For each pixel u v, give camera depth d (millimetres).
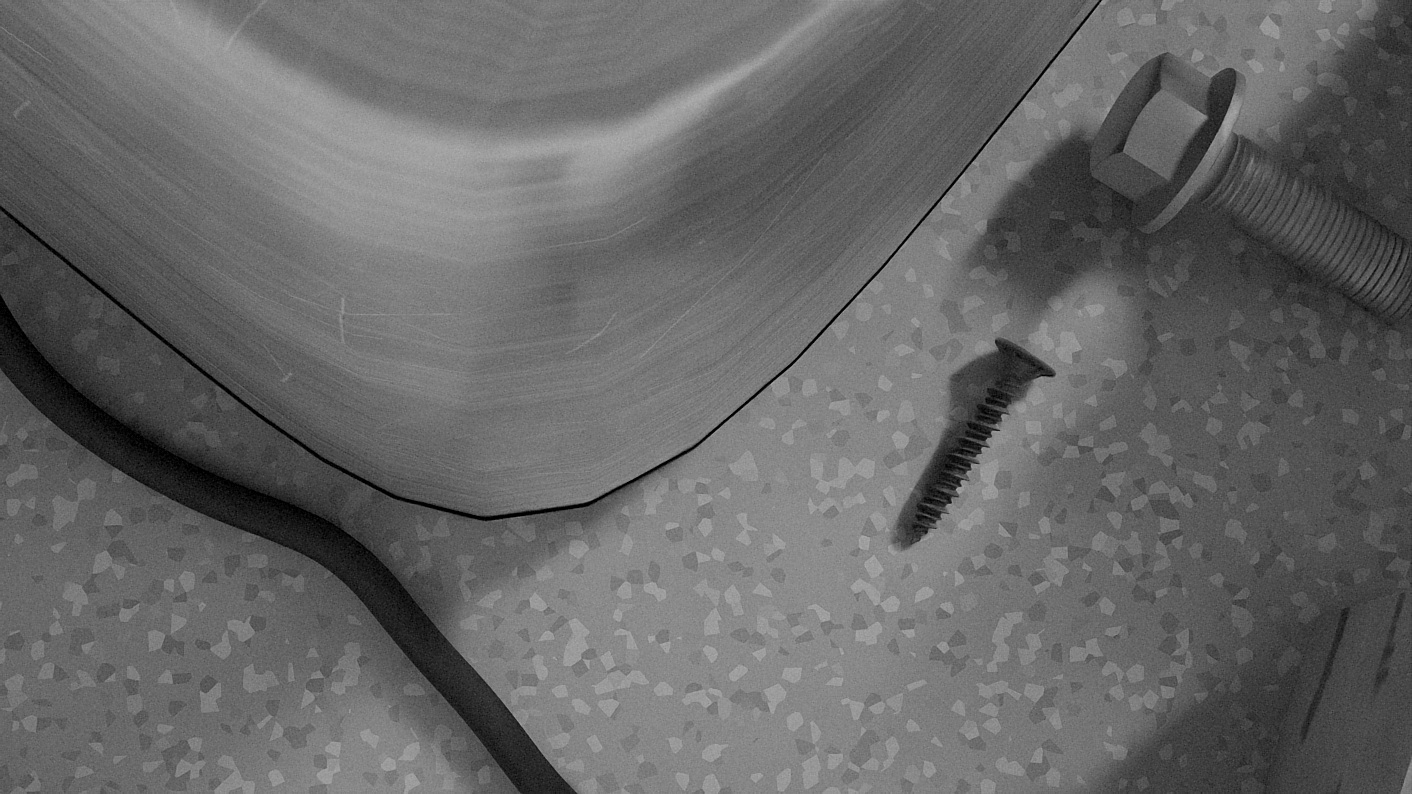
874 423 503
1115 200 509
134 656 495
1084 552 501
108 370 501
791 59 320
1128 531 502
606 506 500
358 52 315
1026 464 503
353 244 331
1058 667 499
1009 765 497
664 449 470
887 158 380
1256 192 493
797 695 497
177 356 502
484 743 490
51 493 498
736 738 496
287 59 315
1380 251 496
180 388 501
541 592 498
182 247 372
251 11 315
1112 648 500
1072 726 498
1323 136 511
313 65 315
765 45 317
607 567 499
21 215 473
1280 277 508
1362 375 506
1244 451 504
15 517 498
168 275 401
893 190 412
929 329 505
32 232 492
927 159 418
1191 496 503
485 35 315
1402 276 497
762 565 500
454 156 316
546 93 314
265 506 493
